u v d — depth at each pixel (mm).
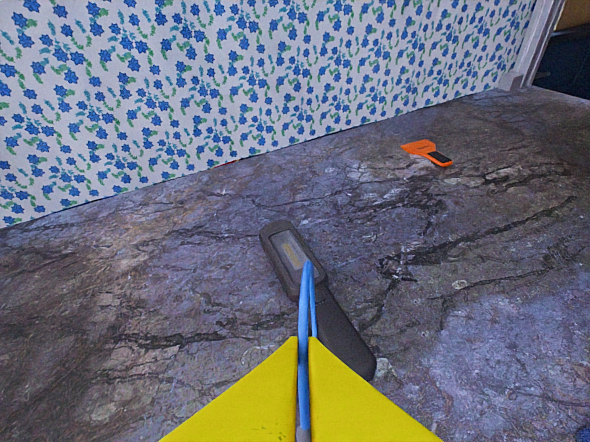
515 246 409
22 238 530
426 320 341
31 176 534
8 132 487
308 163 627
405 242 434
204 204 553
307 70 613
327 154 648
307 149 673
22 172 525
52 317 396
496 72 802
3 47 430
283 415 83
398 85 711
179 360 334
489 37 734
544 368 292
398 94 726
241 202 547
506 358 303
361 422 79
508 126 662
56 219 564
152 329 367
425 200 500
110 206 579
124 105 526
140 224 527
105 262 464
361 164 604
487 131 655
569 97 742
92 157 553
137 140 566
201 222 515
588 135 602
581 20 978
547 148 581
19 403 316
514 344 312
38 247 507
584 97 1195
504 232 430
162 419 292
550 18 716
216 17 505
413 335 330
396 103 739
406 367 305
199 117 585
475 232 435
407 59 681
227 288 403
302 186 566
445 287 371
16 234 541
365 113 726
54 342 367
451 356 309
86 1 434
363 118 733
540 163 547
